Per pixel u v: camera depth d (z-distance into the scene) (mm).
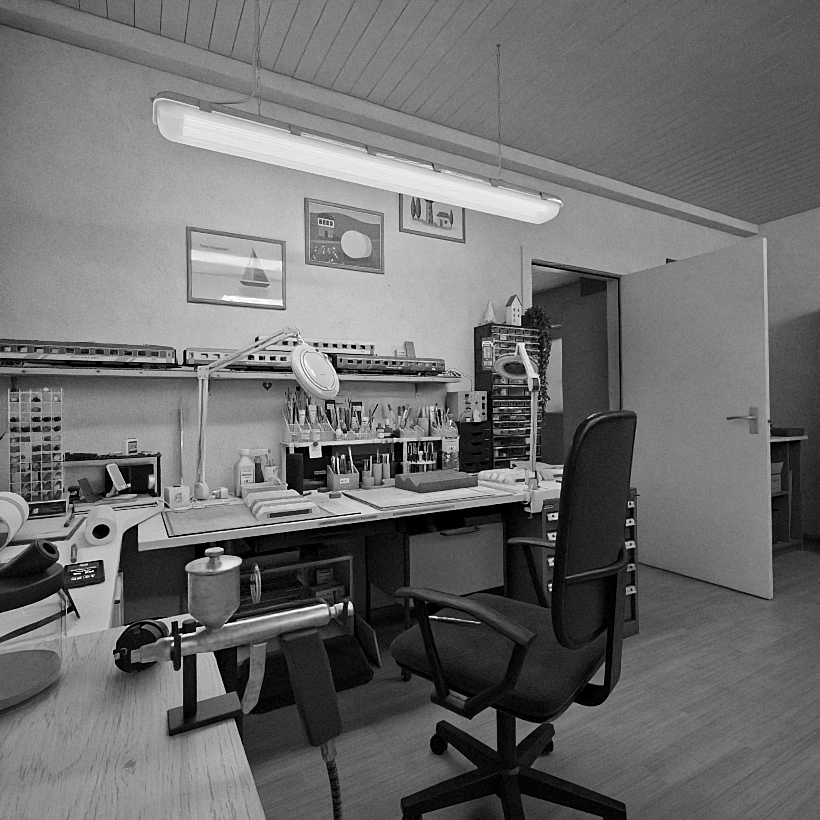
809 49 2133
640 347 3377
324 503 1893
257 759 1535
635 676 1979
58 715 377
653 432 3301
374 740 1616
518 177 3063
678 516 3158
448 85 2339
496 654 1202
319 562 2157
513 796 1226
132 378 2039
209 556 327
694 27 2000
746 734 1622
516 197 2031
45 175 1906
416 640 1274
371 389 2562
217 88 2214
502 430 2704
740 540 2846
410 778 1448
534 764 1498
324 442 2245
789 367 4025
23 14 1800
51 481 1557
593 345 3929
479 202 1994
